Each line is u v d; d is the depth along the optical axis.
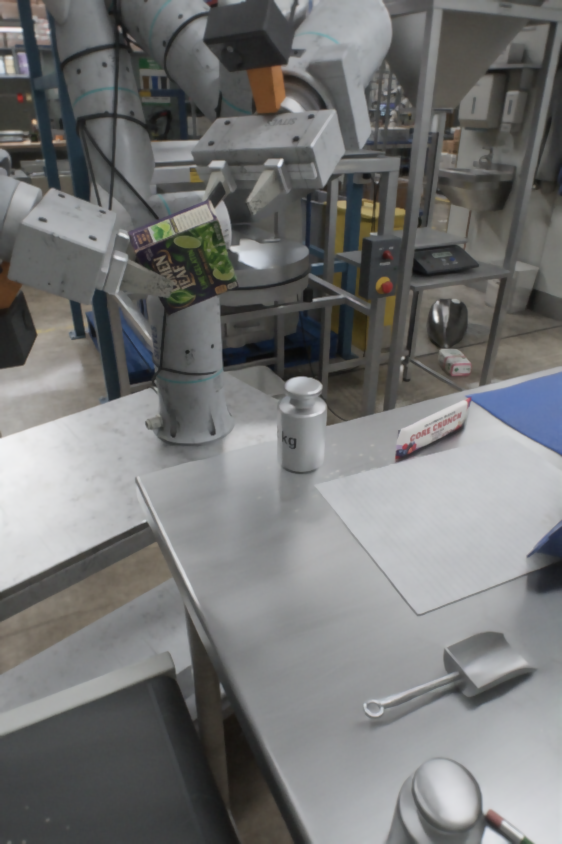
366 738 0.401
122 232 0.493
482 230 4.214
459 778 0.296
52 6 0.796
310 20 0.586
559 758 0.387
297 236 2.854
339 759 0.388
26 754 0.485
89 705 0.527
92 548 0.798
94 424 1.093
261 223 2.721
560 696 0.429
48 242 0.391
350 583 0.531
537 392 0.876
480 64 1.887
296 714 0.417
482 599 0.514
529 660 0.457
